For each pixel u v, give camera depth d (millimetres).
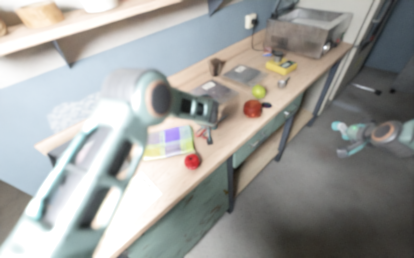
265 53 1340
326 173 1608
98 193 246
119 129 251
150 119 291
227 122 908
